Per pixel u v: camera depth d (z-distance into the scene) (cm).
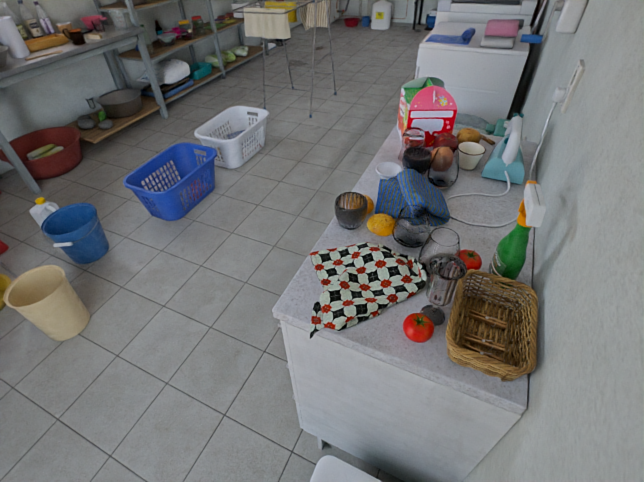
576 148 75.1
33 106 291.4
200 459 126.1
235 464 124.4
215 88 405.2
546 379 55.1
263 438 130.4
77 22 304.5
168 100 360.5
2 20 228.2
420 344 68.5
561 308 57.5
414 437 85.1
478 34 213.2
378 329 71.4
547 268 71.2
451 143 111.2
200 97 386.6
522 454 55.9
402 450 93.6
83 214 206.4
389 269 79.6
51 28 278.5
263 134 287.4
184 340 162.6
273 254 201.4
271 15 267.8
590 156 64.8
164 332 166.2
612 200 50.1
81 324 167.3
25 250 213.6
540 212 63.4
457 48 196.7
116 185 262.8
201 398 142.4
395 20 608.2
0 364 157.5
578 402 43.2
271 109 352.6
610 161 54.9
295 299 77.9
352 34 558.1
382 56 465.8
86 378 150.7
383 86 385.3
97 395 145.0
